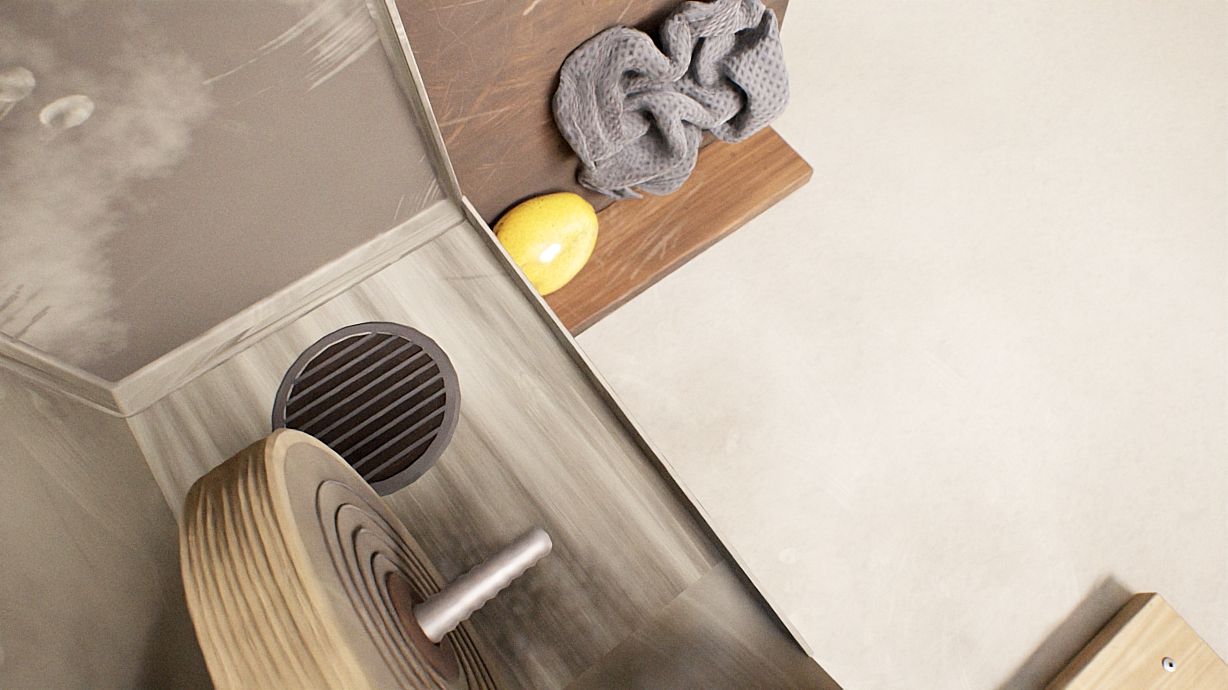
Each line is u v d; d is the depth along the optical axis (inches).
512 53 13.02
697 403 18.89
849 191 21.63
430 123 11.94
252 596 5.54
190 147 10.20
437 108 12.92
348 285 14.10
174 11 8.60
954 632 16.85
